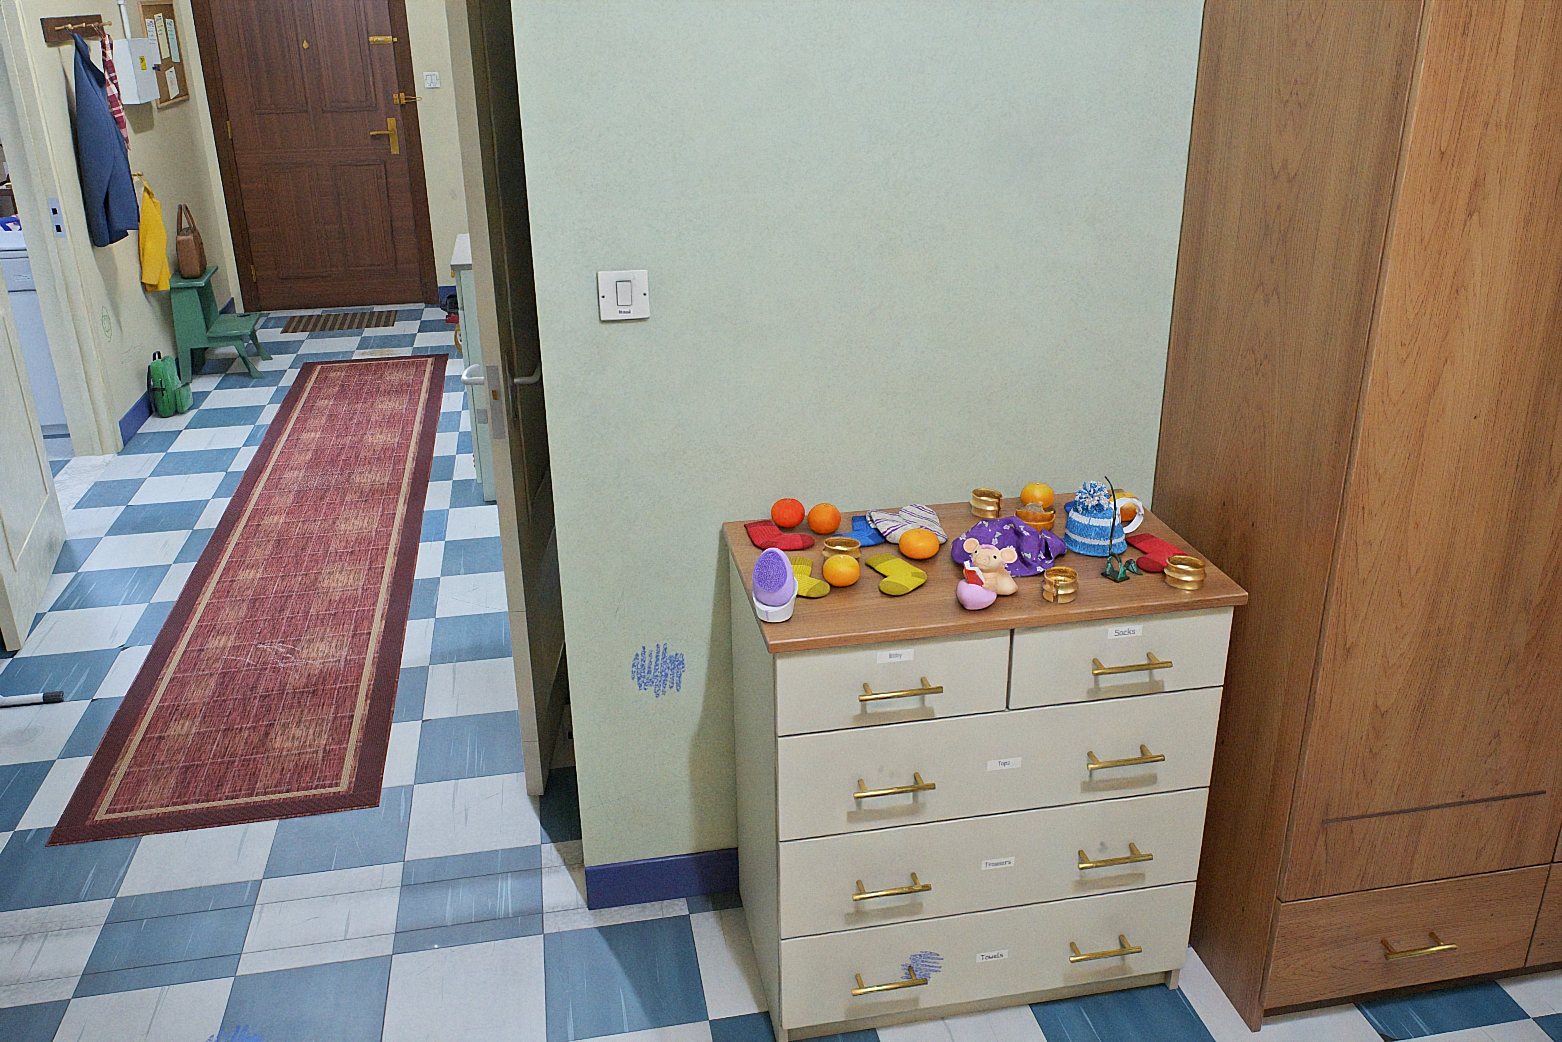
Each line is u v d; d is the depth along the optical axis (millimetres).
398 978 2508
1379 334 1834
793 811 2109
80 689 3560
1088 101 2257
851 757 2091
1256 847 2279
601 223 2178
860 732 2076
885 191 2249
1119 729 2173
